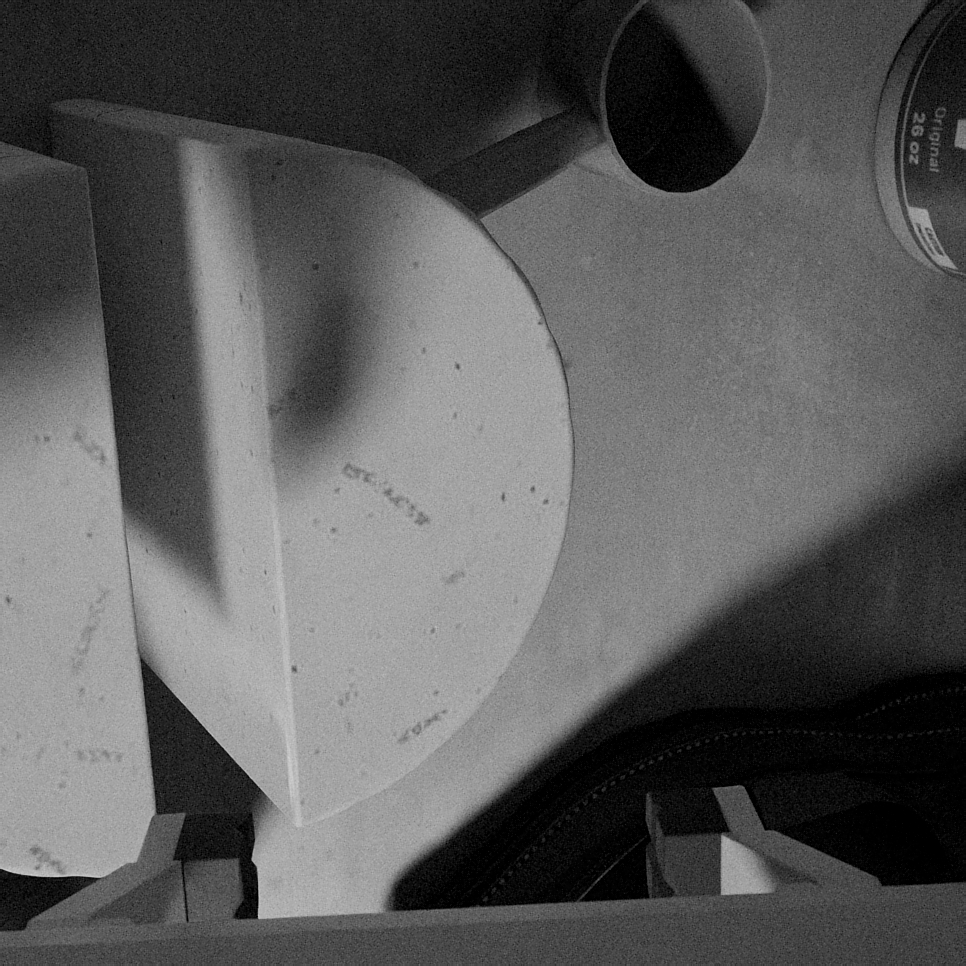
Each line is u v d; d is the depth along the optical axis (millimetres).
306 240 268
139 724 276
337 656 292
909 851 456
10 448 252
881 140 479
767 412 492
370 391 281
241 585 301
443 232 280
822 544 518
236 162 263
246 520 291
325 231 269
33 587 260
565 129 388
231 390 286
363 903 464
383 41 397
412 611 298
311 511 282
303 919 188
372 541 290
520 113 421
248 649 304
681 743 491
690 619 498
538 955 178
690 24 425
